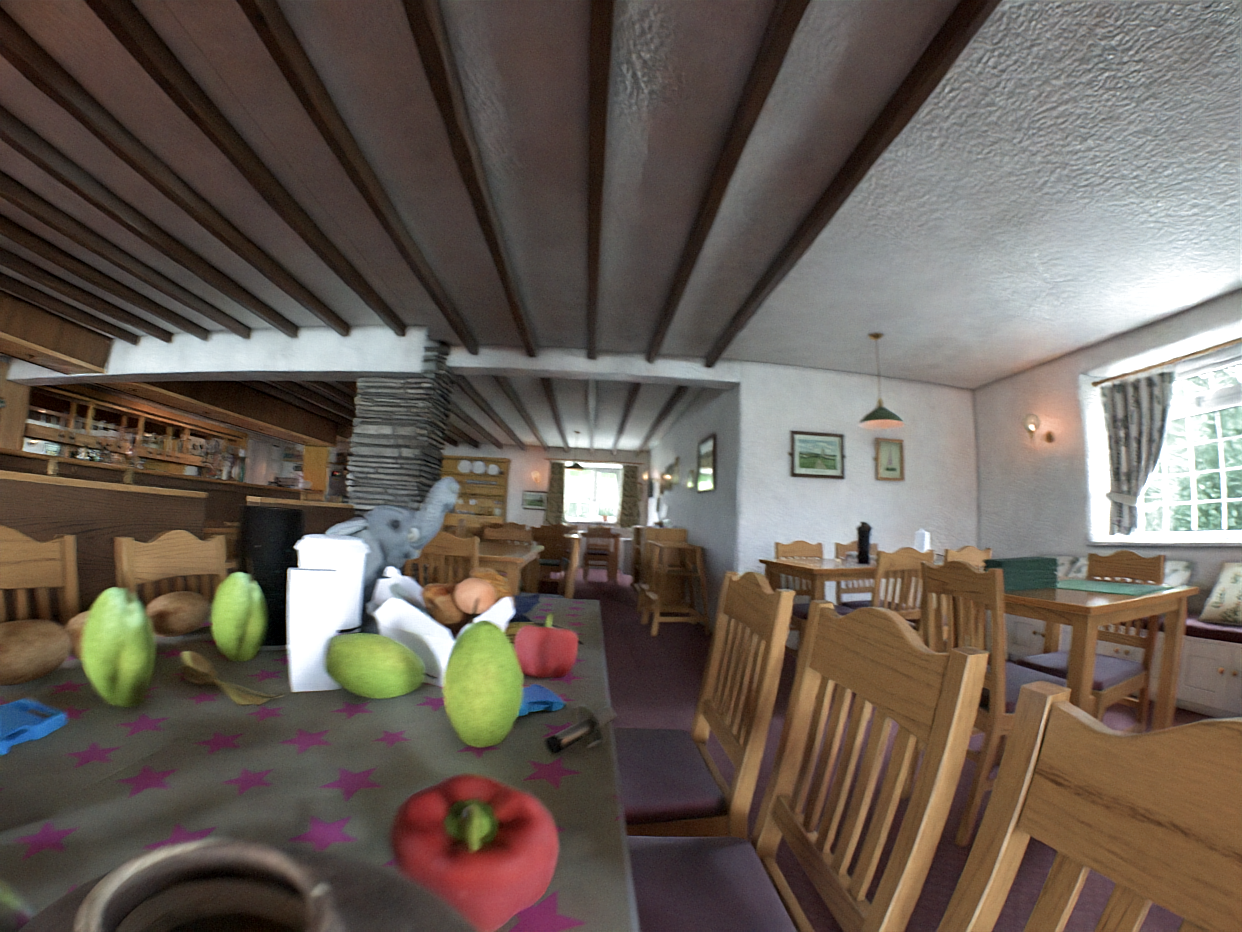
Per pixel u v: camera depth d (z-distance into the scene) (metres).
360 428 3.264
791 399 3.754
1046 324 2.425
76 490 1.015
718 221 1.942
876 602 2.178
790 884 0.998
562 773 0.367
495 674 0.398
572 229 2.056
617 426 7.274
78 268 1.763
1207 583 1.653
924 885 0.903
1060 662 1.334
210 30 0.811
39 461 2.462
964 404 3.889
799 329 3.040
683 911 0.473
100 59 0.739
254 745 0.319
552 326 3.221
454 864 0.170
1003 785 0.257
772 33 0.946
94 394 4.091
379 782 0.312
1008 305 2.301
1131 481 2.346
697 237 1.950
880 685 0.493
